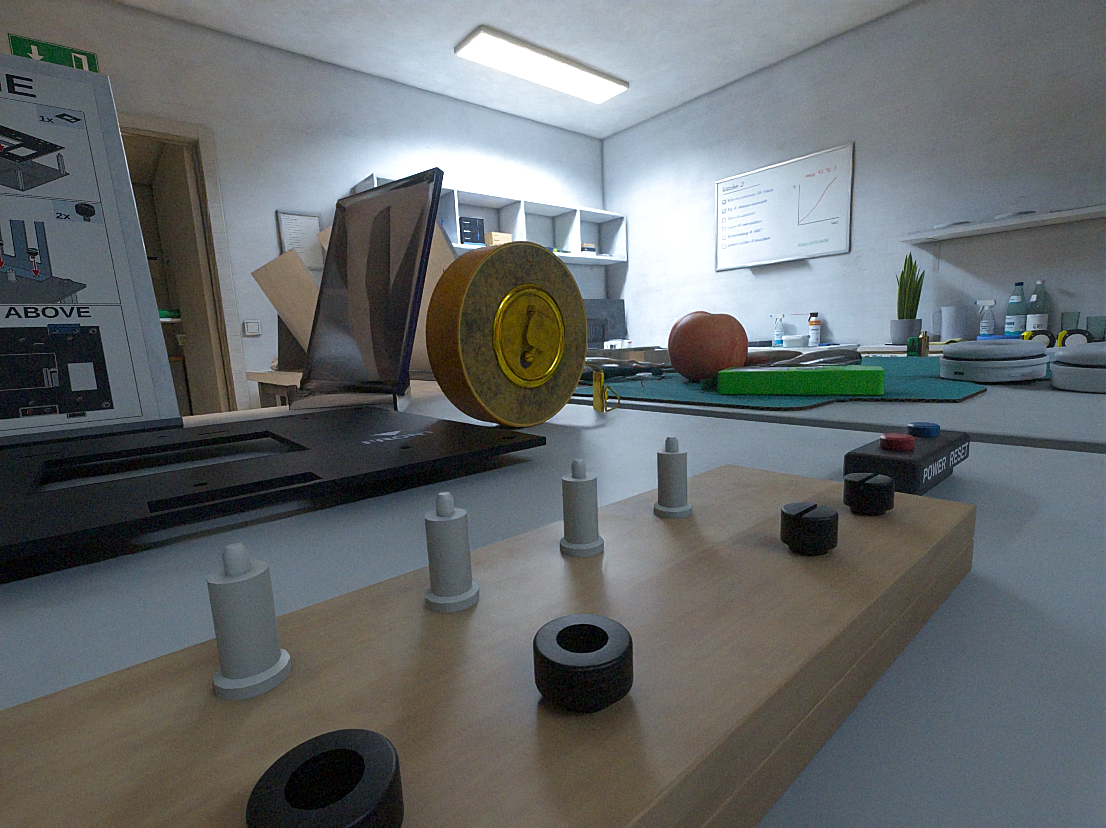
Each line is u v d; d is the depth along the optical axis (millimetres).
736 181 3746
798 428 307
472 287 309
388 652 75
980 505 167
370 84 3335
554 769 53
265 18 2720
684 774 52
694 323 562
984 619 104
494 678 68
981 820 62
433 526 84
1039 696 82
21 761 57
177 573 145
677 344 571
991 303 2717
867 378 404
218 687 66
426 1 2648
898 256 3069
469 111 3792
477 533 164
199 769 55
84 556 161
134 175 4961
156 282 5351
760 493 138
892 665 91
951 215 2857
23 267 354
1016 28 2568
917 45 2868
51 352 344
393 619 83
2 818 50
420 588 94
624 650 61
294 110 3074
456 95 3670
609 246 4651
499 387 332
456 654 73
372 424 315
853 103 3136
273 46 2973
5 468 236
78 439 331
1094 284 2487
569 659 60
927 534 106
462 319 306
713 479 153
